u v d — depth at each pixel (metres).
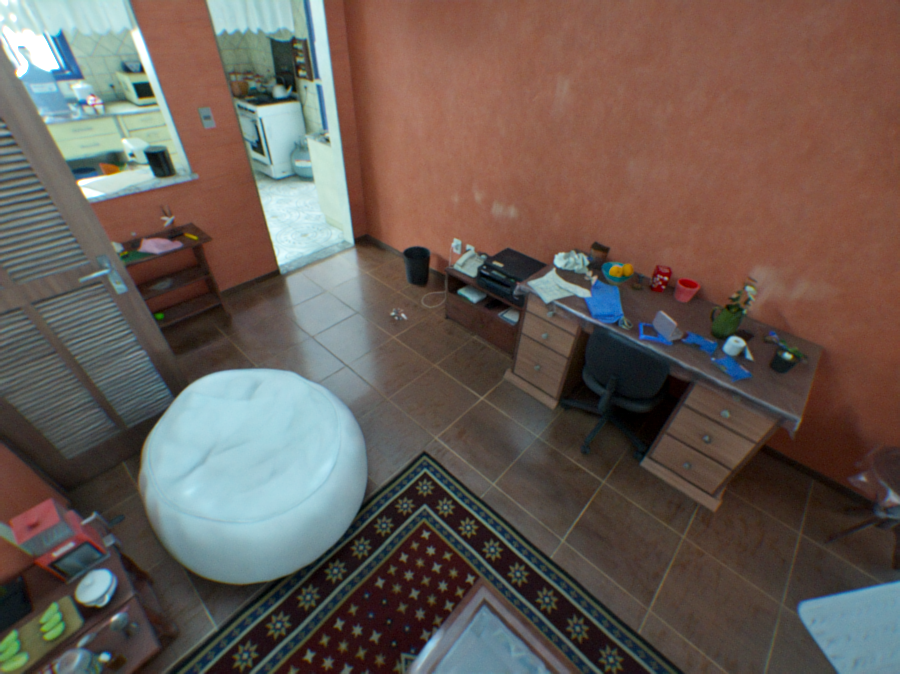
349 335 3.086
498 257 2.827
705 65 1.793
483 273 2.812
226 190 3.012
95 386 1.936
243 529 1.535
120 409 2.077
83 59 4.347
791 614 1.792
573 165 2.402
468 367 2.877
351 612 1.727
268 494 1.632
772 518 2.122
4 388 1.687
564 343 2.325
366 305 3.381
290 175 5.543
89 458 2.072
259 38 5.143
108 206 2.547
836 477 2.220
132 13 2.239
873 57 1.470
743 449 1.889
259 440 1.834
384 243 4.068
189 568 1.657
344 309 3.328
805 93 1.627
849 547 2.024
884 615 1.794
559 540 1.994
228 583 1.796
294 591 1.776
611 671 1.611
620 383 1.996
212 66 2.606
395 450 2.341
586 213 2.487
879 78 1.483
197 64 2.546
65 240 1.614
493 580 1.842
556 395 2.574
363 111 3.397
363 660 1.607
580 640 1.685
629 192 2.259
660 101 1.966
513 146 2.610
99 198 2.474
